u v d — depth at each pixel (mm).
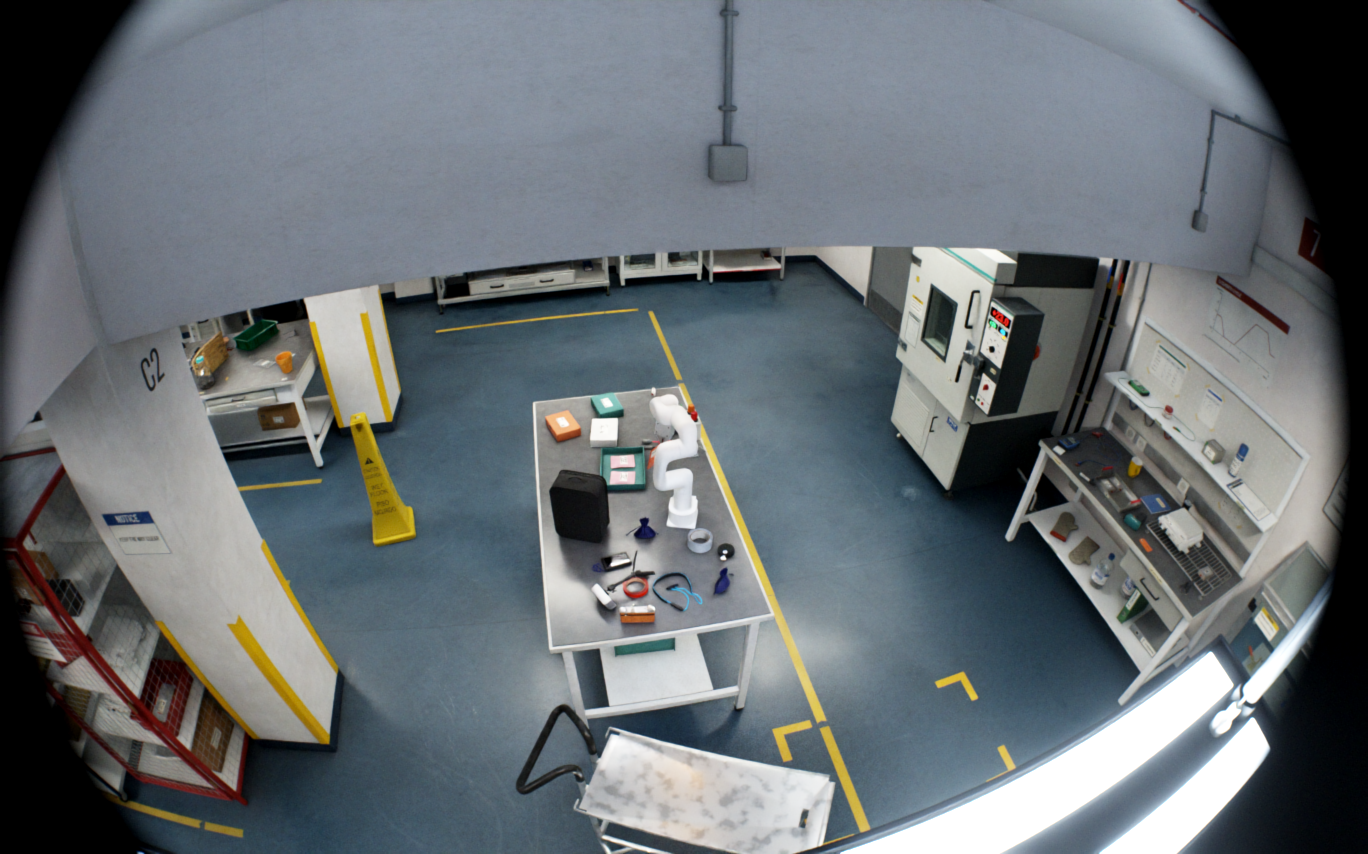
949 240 1703
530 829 2326
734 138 1433
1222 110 1500
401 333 6519
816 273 7937
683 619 2405
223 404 3966
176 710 1925
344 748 2556
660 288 7411
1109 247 1830
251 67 1039
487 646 3225
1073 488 3886
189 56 951
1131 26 875
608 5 1189
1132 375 3180
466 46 1175
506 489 4361
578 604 2463
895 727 2762
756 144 1451
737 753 2705
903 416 4639
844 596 3540
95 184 1016
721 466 4594
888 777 2520
